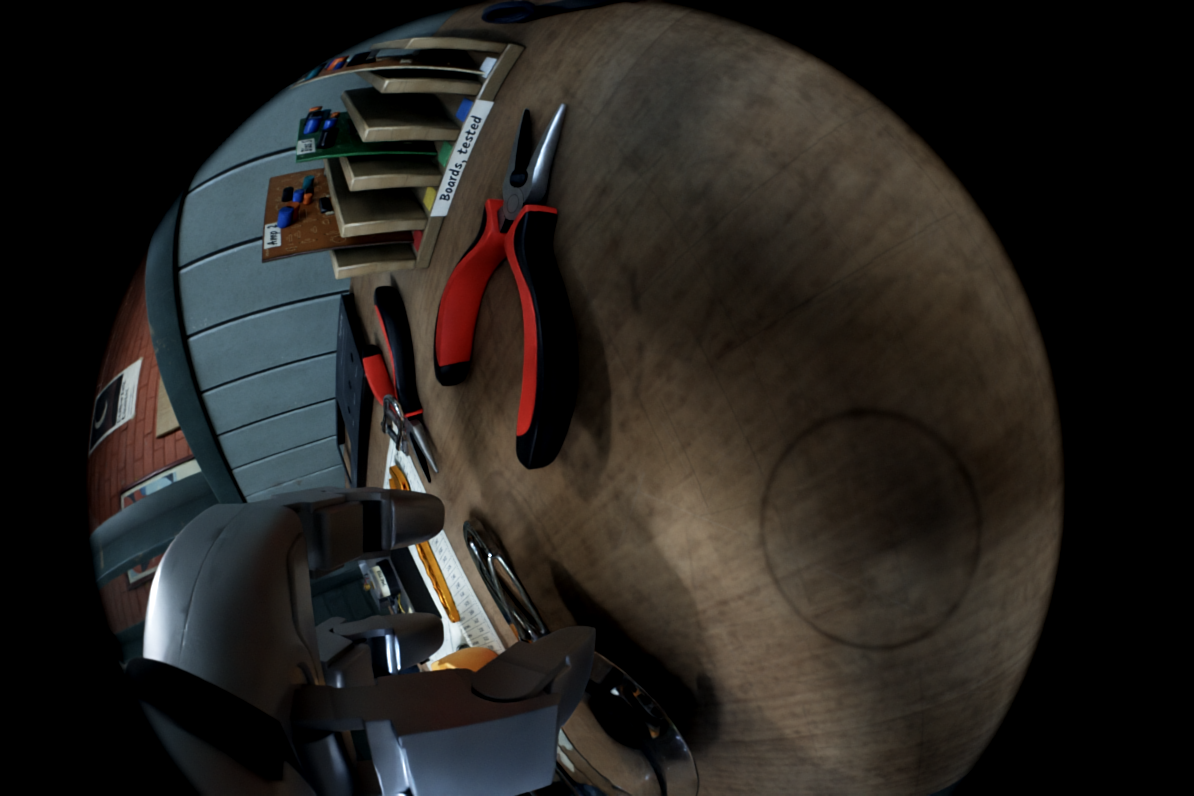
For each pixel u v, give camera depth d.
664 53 0.066
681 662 0.146
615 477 0.144
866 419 0.075
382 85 0.088
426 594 0.404
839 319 0.073
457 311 0.172
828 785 0.100
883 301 0.063
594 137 0.100
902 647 0.077
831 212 0.064
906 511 0.072
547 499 0.181
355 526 0.133
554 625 0.214
